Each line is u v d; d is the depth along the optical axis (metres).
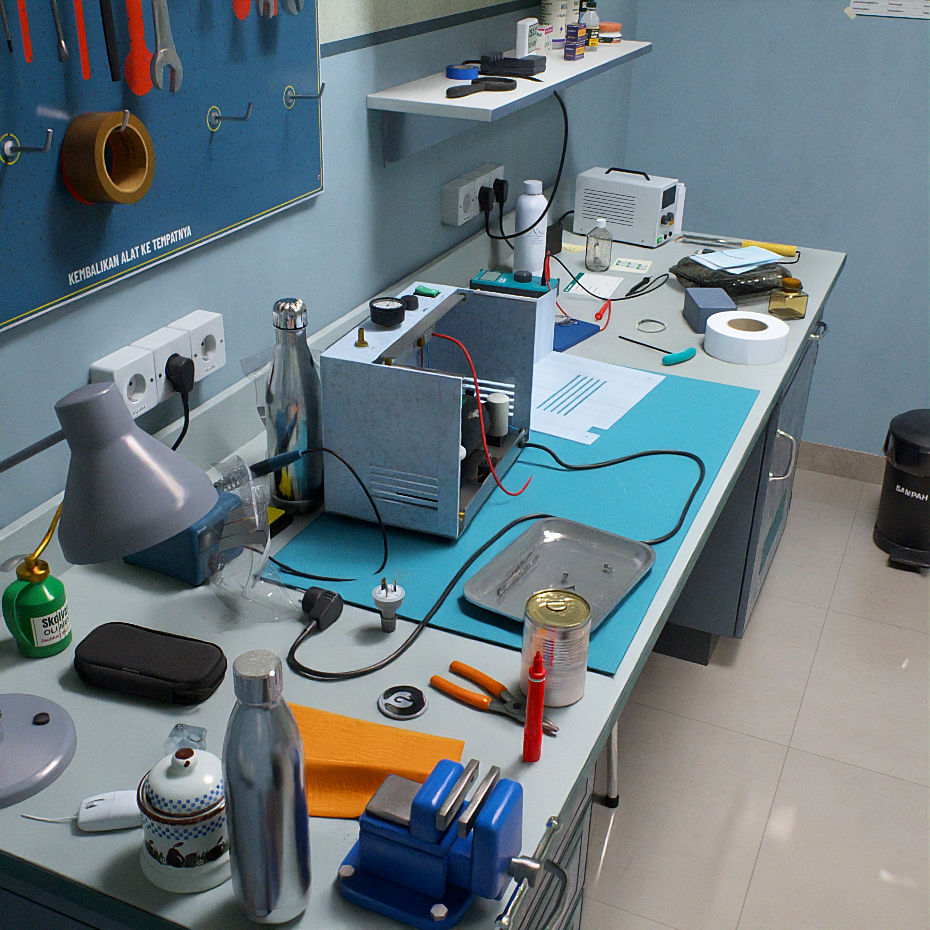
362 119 2.040
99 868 1.068
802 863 2.281
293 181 1.844
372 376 1.507
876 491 3.675
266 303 1.876
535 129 2.844
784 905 2.187
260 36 1.680
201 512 0.945
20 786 1.138
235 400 1.800
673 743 2.587
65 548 0.938
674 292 2.578
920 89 3.202
